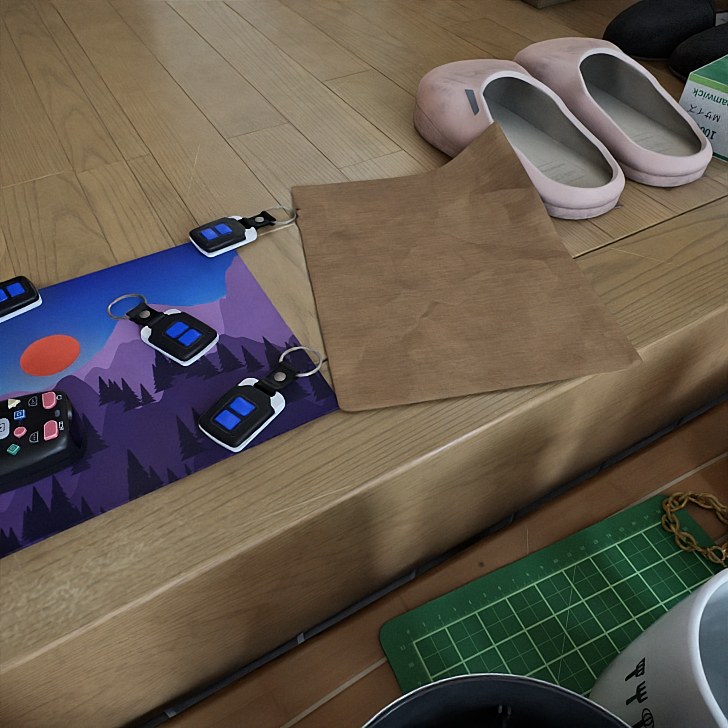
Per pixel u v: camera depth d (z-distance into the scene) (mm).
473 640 434
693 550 472
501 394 413
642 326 456
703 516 502
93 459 375
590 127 604
